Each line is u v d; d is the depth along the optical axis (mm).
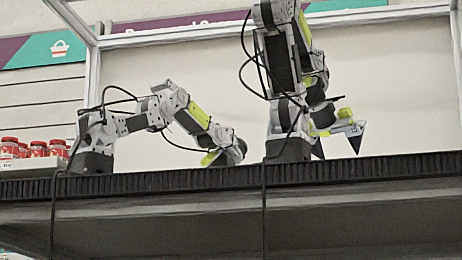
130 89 2687
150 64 2698
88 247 2291
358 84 2512
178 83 2653
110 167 1792
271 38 1722
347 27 2579
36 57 3326
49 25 3418
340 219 1919
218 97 2606
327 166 1512
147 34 2692
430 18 2524
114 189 1595
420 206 1790
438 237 2181
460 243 2240
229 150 2262
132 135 2634
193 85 2639
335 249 2316
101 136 1796
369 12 2542
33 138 3223
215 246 2276
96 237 2134
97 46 2722
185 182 1567
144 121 1935
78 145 1681
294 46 1721
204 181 1561
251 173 1542
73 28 2586
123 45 2727
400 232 2097
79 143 1683
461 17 2460
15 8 3488
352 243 2251
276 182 1525
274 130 1736
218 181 1553
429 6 2499
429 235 2148
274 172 1533
